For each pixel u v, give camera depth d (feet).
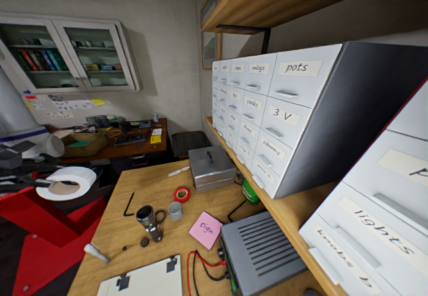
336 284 0.432
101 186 4.440
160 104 4.839
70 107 4.109
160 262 1.088
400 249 0.286
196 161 1.782
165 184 1.854
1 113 1.792
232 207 1.545
